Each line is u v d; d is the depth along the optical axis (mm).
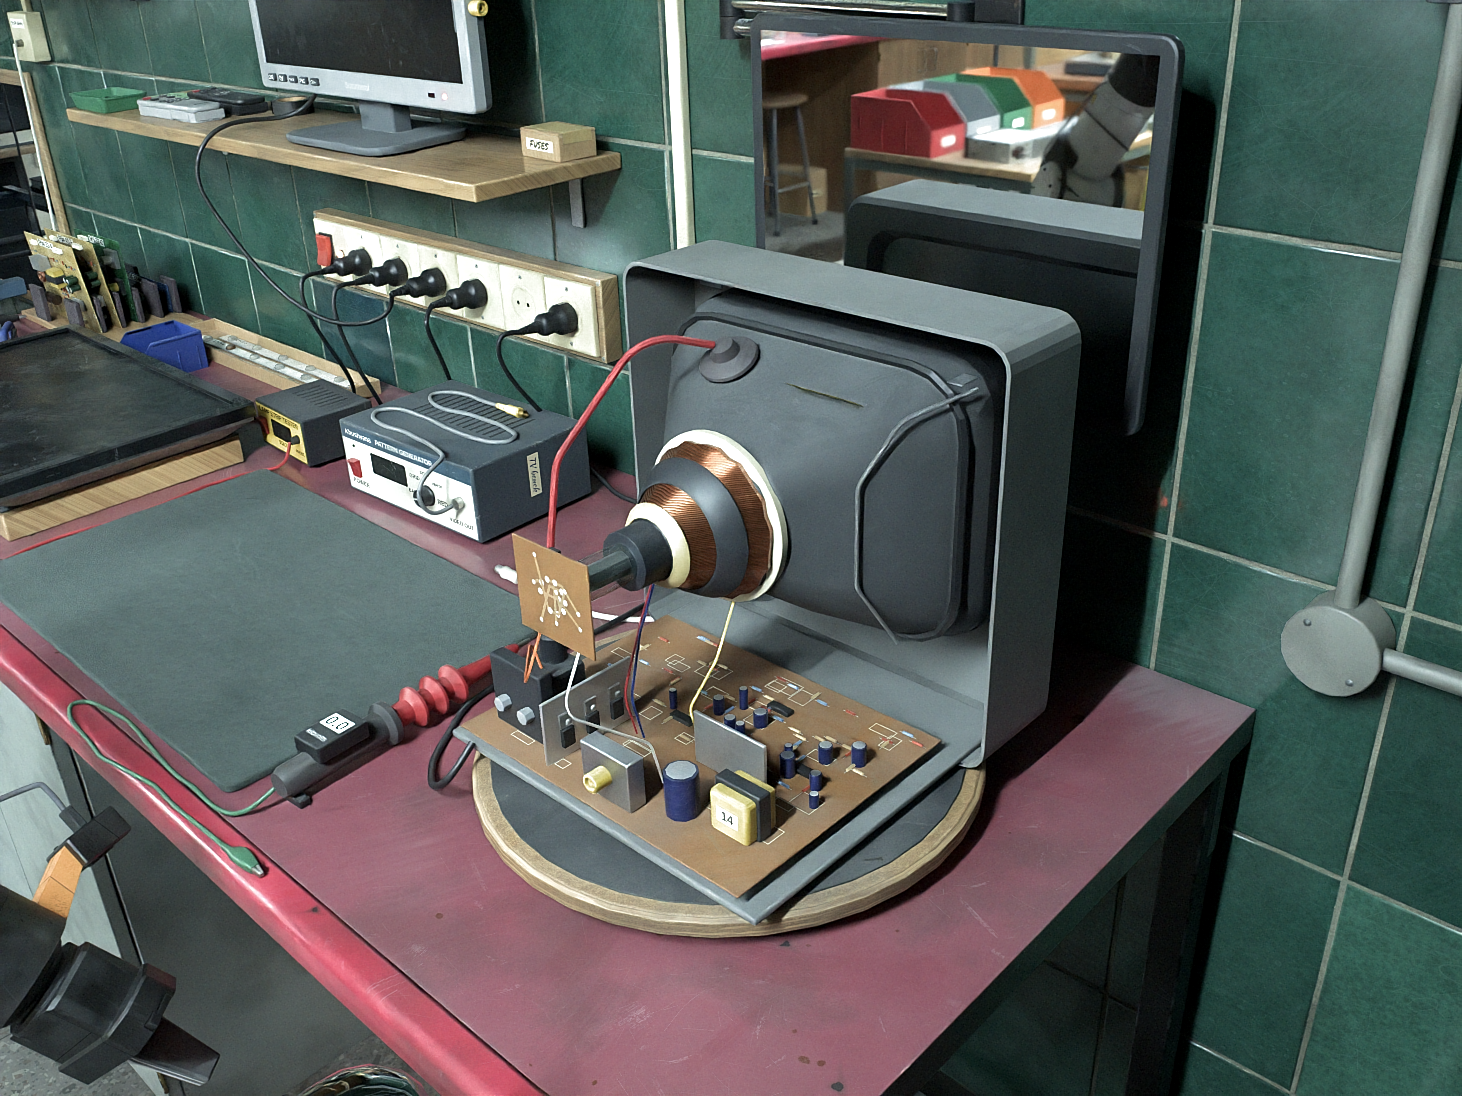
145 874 1511
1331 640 1011
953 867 959
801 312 1017
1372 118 896
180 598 1344
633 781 921
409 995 864
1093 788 1036
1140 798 1022
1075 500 1179
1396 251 917
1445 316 910
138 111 1851
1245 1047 1269
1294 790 1130
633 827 917
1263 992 1231
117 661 1238
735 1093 786
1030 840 983
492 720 1040
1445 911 1071
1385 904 1108
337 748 1056
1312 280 965
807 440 910
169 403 1674
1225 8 937
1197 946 1266
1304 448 1015
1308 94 919
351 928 922
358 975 882
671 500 907
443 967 886
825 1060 806
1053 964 1415
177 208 2224
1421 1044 1131
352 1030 1828
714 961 884
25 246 2768
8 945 814
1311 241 957
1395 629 1016
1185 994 1268
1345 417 984
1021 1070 1512
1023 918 910
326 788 1068
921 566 945
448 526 1473
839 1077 794
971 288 1074
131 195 2334
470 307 1627
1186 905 1193
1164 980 1244
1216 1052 1299
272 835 1016
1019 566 933
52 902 874
